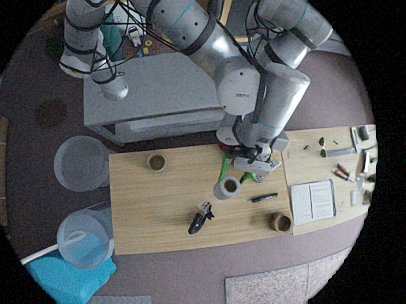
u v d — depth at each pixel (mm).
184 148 872
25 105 1678
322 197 901
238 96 340
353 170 936
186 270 1423
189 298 1379
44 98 1690
